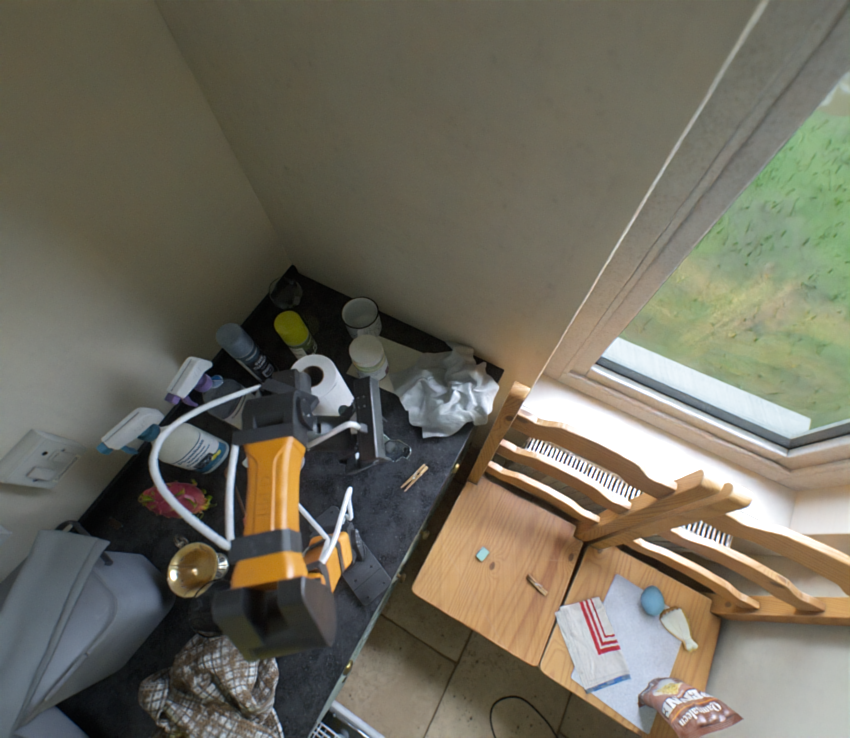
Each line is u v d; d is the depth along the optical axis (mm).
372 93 496
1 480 623
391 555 801
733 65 396
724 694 1016
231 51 554
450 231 641
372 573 780
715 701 902
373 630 1529
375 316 1008
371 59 459
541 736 1385
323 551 552
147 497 767
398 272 829
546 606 1142
